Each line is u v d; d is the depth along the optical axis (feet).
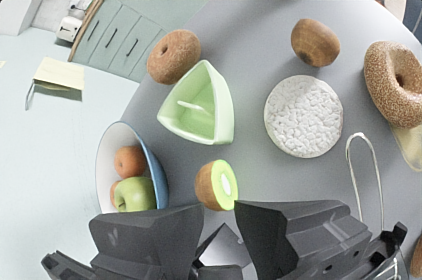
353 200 0.369
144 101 0.952
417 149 0.204
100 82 2.444
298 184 0.485
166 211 0.206
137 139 0.782
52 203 0.781
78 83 1.603
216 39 0.687
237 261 0.486
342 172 0.404
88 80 2.182
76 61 2.120
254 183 0.570
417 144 0.204
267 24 0.550
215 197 0.451
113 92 2.580
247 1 0.598
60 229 0.711
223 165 0.556
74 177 1.121
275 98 0.510
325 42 0.305
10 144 0.578
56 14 1.541
